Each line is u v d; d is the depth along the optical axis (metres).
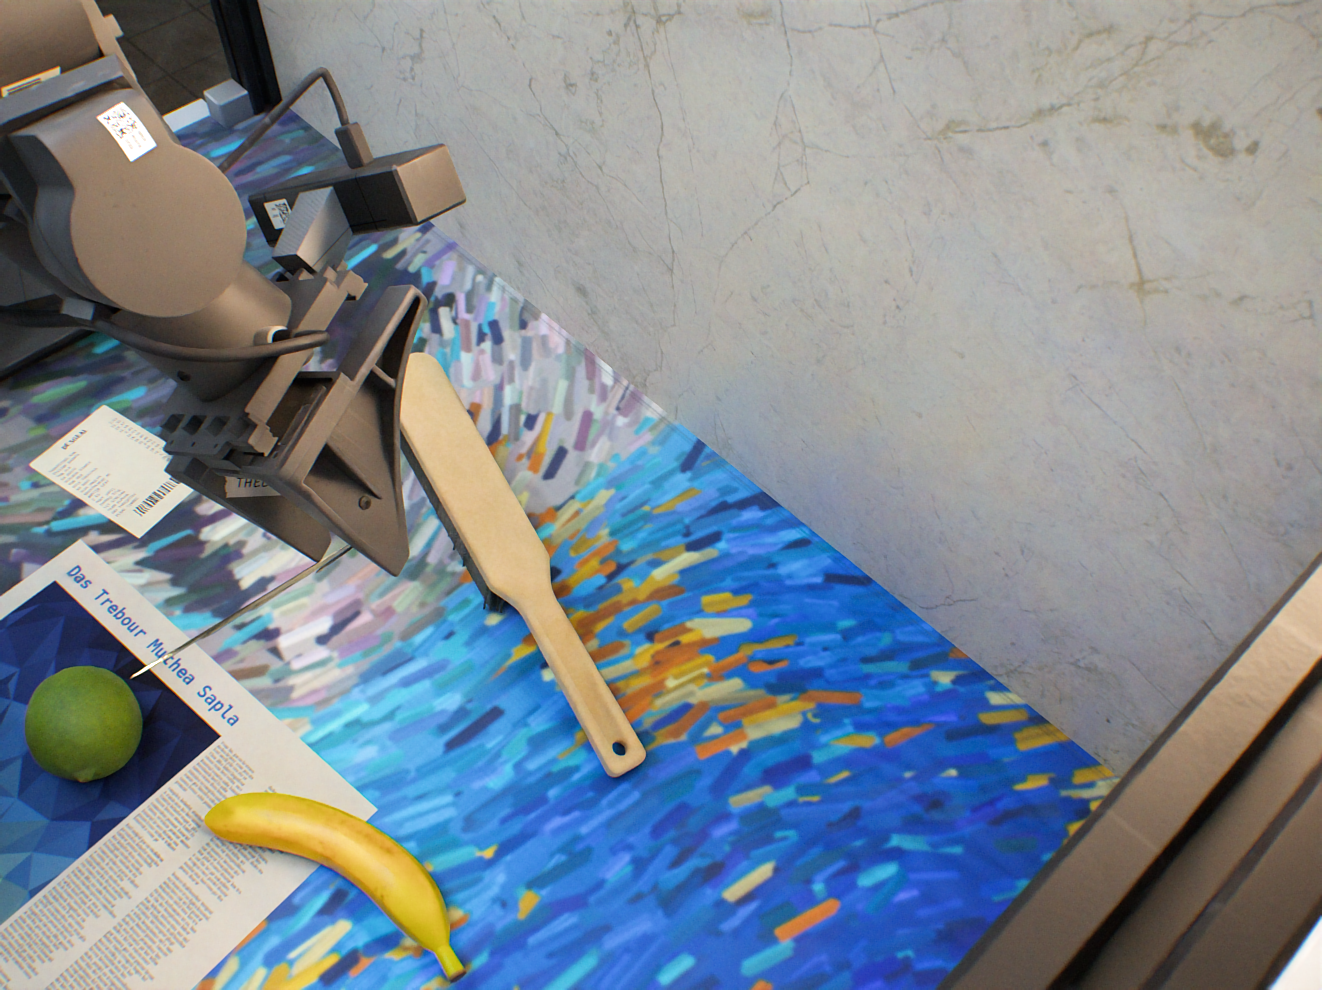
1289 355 0.536
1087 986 0.171
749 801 0.778
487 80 0.891
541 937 0.725
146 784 0.774
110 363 0.980
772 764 0.793
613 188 0.849
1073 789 0.789
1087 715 0.782
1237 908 0.171
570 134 0.851
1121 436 0.633
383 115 1.041
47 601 0.850
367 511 0.547
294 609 0.852
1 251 0.475
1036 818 0.777
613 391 0.977
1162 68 0.507
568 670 0.787
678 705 0.816
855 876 0.752
